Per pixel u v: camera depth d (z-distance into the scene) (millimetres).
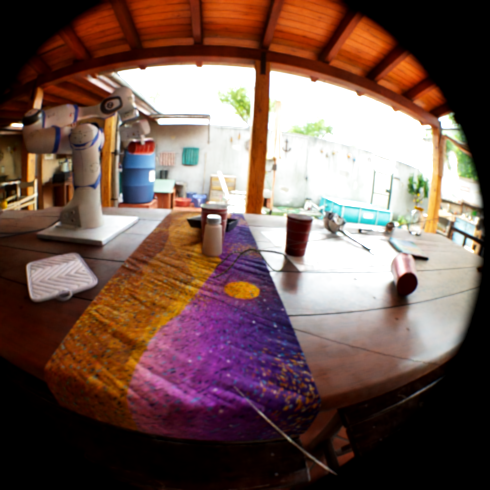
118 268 570
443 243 1082
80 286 447
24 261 520
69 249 648
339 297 496
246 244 816
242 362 312
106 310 396
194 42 1714
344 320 409
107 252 659
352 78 1792
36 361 229
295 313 439
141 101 4416
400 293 489
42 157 3392
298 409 230
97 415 233
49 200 3876
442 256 811
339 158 6233
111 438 374
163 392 245
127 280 516
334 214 1098
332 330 381
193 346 339
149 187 3813
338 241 929
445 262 728
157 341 340
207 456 377
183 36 1738
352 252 801
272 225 1103
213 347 340
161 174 6191
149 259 639
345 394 238
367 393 236
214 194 5820
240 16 1419
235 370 296
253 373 290
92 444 333
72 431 347
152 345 329
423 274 611
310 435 746
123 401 223
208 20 1495
